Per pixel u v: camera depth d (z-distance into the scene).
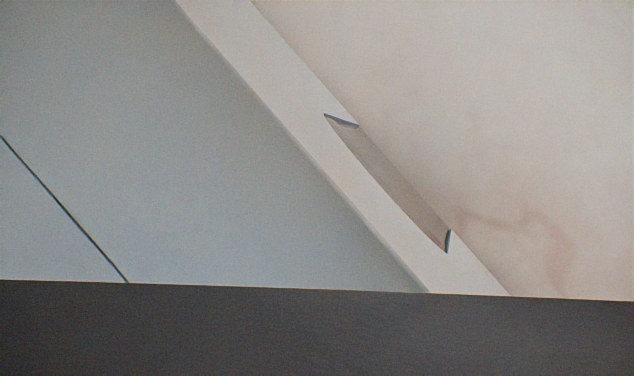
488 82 0.208
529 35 0.207
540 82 0.207
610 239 0.206
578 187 0.206
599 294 0.206
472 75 0.208
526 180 0.207
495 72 0.208
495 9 0.207
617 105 0.205
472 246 0.209
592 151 0.206
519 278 0.208
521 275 0.208
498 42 0.207
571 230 0.207
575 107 0.206
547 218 0.207
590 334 0.055
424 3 0.209
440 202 0.209
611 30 0.205
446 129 0.209
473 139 0.208
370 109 0.211
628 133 0.205
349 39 0.211
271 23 0.212
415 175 0.210
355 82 0.211
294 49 0.212
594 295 0.206
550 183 0.207
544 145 0.207
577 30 0.206
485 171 0.208
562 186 0.207
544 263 0.207
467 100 0.208
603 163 0.206
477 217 0.209
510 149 0.208
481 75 0.208
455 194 0.209
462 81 0.208
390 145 0.210
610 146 0.205
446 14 0.208
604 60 0.205
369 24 0.210
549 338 0.055
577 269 0.207
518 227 0.208
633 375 0.050
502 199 0.208
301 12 0.212
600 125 0.205
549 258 0.207
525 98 0.207
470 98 0.208
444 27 0.208
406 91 0.210
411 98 0.210
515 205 0.208
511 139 0.207
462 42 0.208
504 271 0.208
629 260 0.205
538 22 0.206
